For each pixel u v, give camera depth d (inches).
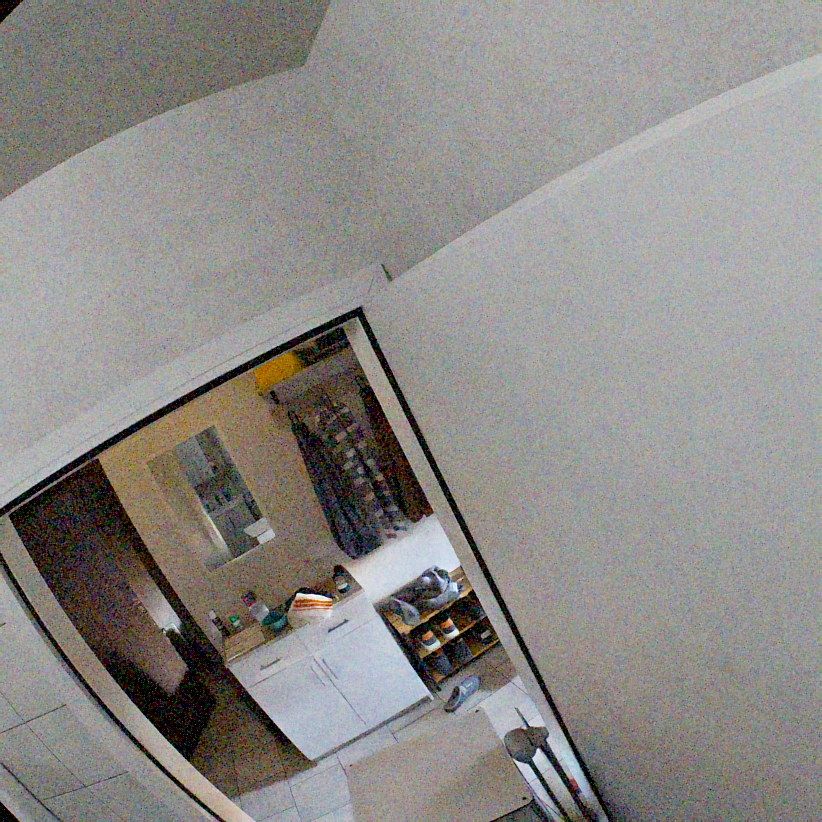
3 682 25.08
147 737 31.58
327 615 92.13
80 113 23.21
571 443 19.90
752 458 11.68
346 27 26.38
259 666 88.68
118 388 30.03
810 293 8.11
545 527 25.82
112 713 29.11
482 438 27.56
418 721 97.89
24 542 90.85
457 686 100.44
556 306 16.59
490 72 19.80
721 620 15.44
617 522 19.41
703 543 14.98
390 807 41.24
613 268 13.36
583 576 24.44
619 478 17.98
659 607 19.10
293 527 105.10
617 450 17.33
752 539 12.71
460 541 41.28
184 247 31.42
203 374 31.69
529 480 24.91
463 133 24.00
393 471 106.79
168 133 30.28
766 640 13.35
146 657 113.92
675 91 13.15
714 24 10.10
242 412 101.00
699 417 12.99
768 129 7.00
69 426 28.14
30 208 26.49
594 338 15.66
